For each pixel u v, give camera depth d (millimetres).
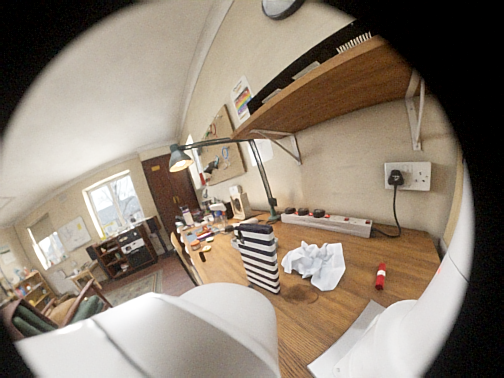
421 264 99
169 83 783
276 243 410
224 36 317
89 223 1788
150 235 2477
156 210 2493
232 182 1167
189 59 559
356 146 279
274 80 199
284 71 163
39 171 598
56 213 1318
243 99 581
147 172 2089
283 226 559
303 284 240
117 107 759
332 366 78
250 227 217
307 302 196
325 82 125
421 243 129
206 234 693
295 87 160
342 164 357
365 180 302
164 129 1674
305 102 212
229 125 792
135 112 988
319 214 425
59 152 687
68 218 1502
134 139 1541
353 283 181
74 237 1614
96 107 585
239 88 548
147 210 2399
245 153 834
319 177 473
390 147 178
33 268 954
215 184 1532
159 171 2199
